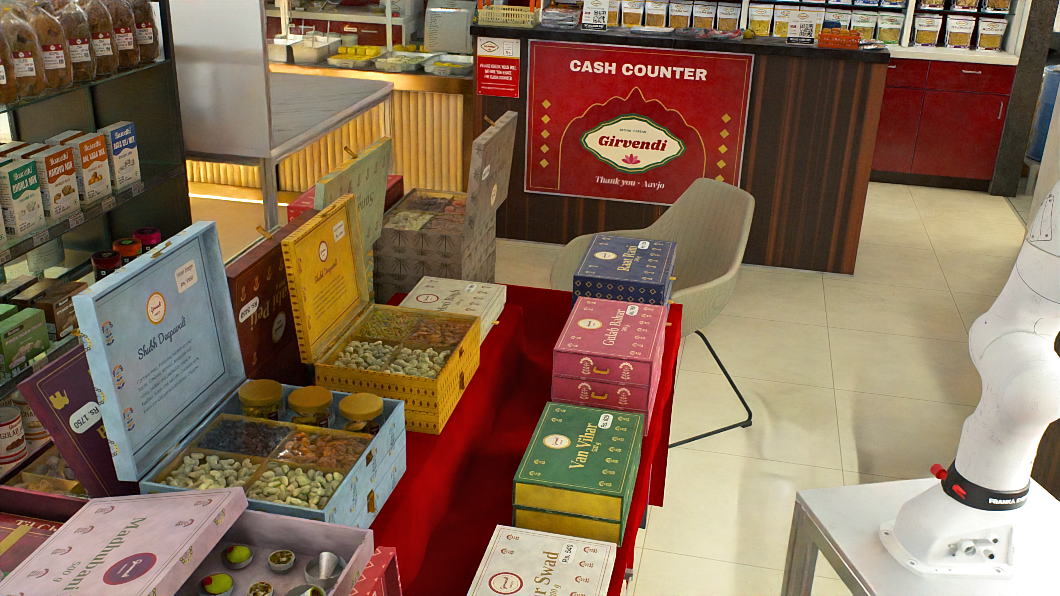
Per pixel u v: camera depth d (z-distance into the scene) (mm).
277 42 5673
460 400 2040
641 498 2021
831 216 4999
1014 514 1621
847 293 4893
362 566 1360
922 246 5543
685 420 3723
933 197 6391
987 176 6447
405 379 1883
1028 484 1623
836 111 4808
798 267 5131
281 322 2004
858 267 5219
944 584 1608
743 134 4938
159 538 1330
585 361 2160
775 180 4992
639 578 2891
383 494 1696
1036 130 6478
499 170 2660
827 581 2904
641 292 2494
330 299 2028
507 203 5343
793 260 5123
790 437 3635
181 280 1650
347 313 2110
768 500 3268
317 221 1930
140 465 1532
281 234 1953
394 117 5475
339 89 4610
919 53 6247
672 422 3707
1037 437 1562
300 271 1897
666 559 2974
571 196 5252
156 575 1244
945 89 6308
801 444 3593
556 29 4987
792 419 3754
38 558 1351
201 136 3664
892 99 6398
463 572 1760
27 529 1463
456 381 2001
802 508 1819
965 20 6311
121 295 1499
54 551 1359
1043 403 1460
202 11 3485
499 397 2307
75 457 1507
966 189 6560
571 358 2164
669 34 4907
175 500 1423
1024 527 1756
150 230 3444
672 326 2727
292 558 1387
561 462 1888
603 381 2168
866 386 4013
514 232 5396
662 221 3737
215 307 1752
